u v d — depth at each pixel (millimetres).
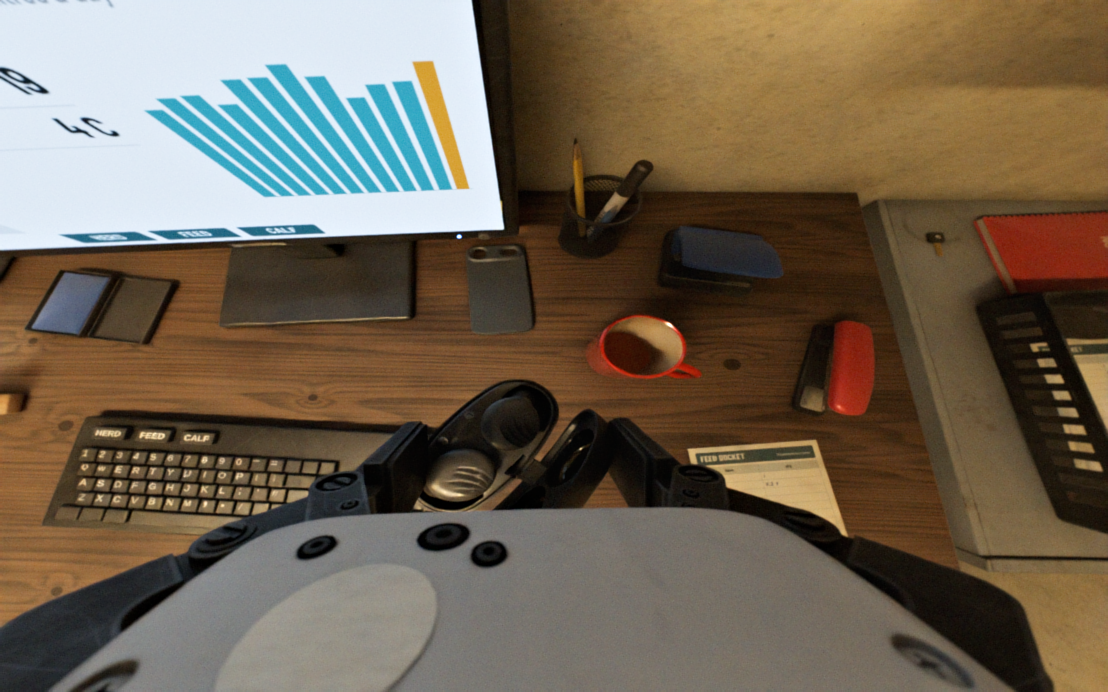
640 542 52
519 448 128
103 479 361
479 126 194
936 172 429
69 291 425
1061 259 450
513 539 53
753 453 382
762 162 414
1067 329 433
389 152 211
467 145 208
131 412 399
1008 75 296
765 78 302
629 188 347
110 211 263
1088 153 392
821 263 442
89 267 449
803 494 370
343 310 416
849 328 374
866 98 321
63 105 169
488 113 185
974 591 56
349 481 86
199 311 431
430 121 188
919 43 270
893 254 466
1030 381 416
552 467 137
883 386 401
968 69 291
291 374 410
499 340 419
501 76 164
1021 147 384
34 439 392
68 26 133
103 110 172
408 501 106
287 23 136
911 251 467
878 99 322
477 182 246
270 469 362
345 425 394
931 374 424
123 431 372
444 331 422
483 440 135
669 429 390
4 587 354
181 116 178
